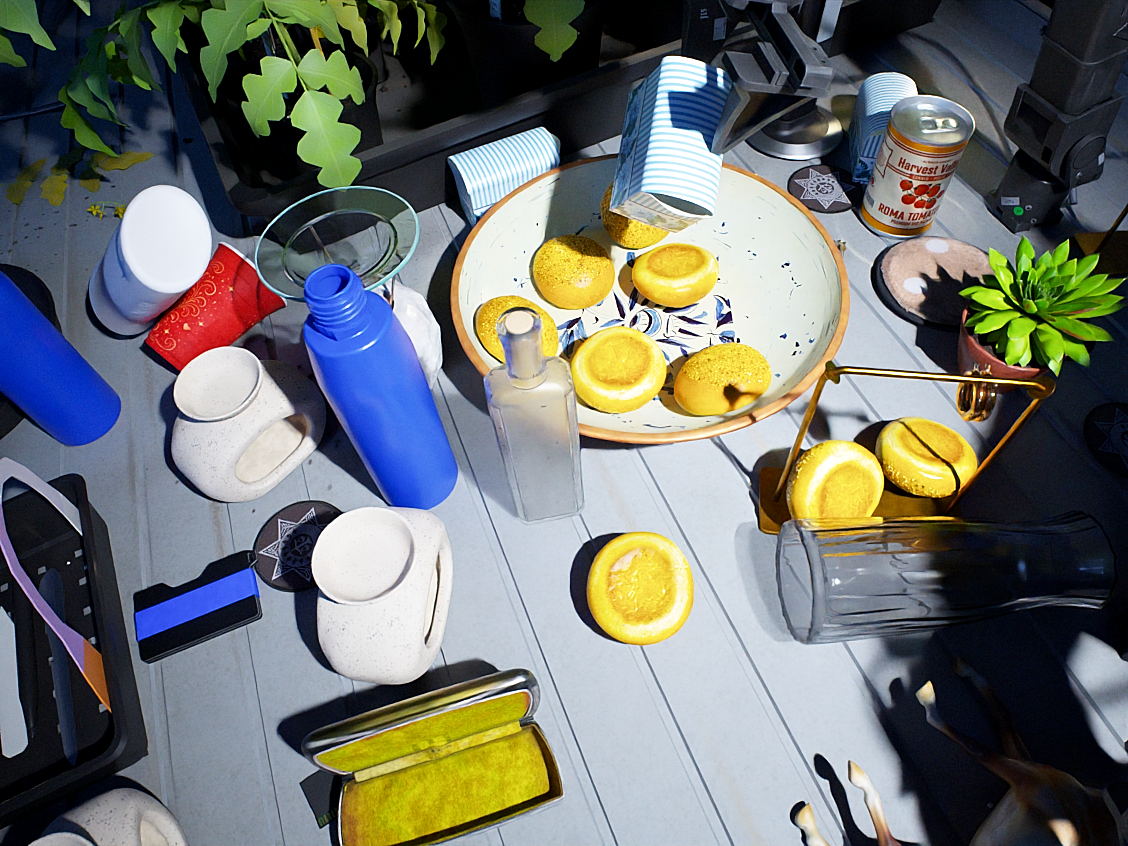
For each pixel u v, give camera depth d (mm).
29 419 633
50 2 1101
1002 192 689
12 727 478
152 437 614
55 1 1101
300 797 452
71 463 604
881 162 655
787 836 426
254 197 627
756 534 535
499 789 444
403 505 547
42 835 388
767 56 396
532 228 675
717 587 515
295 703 485
